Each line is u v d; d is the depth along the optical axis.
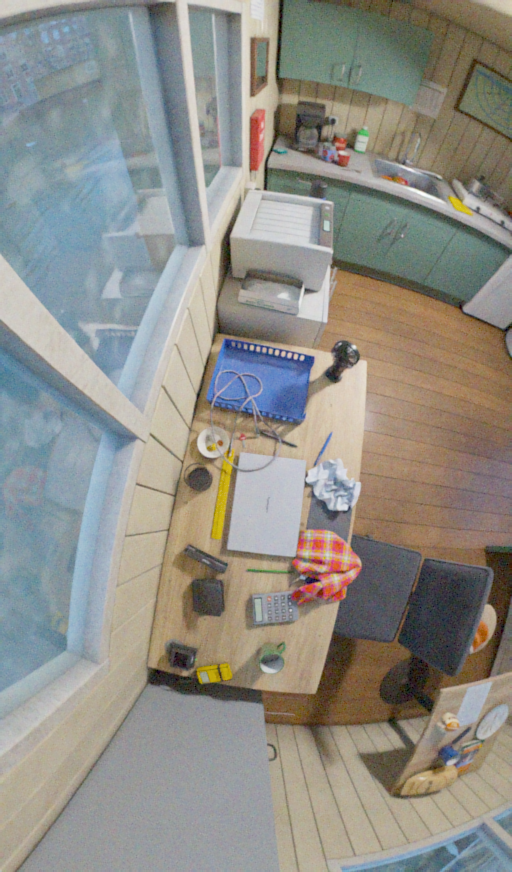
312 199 0.951
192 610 0.910
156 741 0.556
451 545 1.640
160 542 0.898
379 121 1.106
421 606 1.039
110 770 0.382
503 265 1.426
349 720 1.356
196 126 0.408
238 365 1.114
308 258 0.917
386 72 0.614
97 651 0.504
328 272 1.112
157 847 0.177
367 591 1.171
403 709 1.354
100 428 0.592
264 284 1.047
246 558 0.955
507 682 0.760
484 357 1.985
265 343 1.143
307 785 0.793
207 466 1.028
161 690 0.847
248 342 1.071
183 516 0.987
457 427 1.833
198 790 0.389
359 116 1.116
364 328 2.006
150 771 0.423
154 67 0.233
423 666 1.428
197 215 0.651
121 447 0.612
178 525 0.980
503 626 1.464
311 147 1.289
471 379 1.929
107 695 0.515
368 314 2.039
